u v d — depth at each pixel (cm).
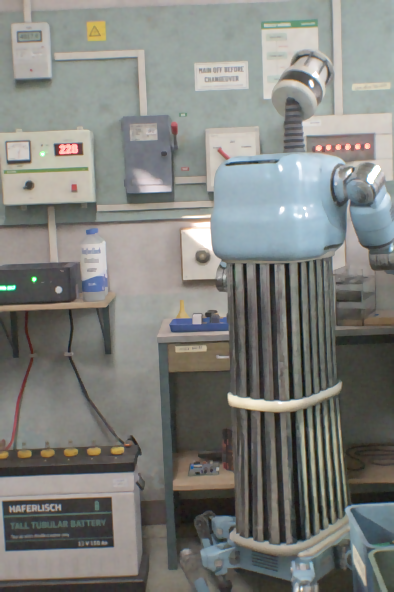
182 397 349.2
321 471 258.8
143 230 341.8
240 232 244.1
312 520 256.4
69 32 331.5
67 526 291.8
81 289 340.1
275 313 246.6
